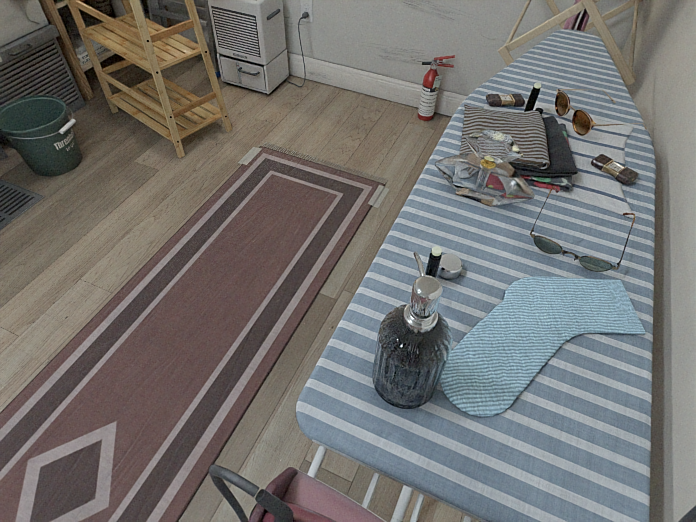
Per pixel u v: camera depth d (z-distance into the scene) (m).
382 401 0.529
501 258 0.676
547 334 0.588
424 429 0.509
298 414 0.519
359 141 2.331
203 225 1.910
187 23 1.884
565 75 1.037
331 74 2.629
